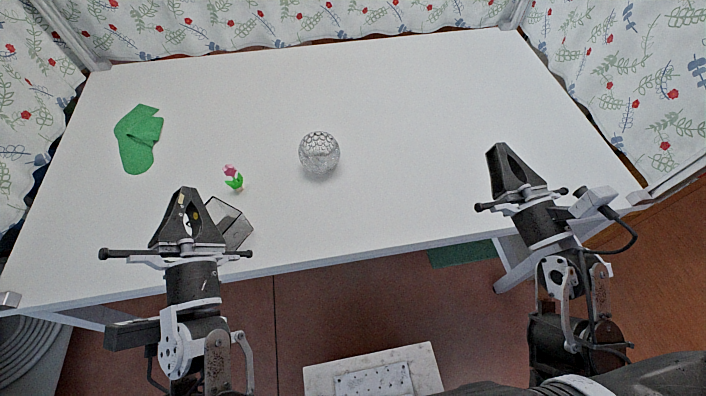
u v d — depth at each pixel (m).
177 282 0.338
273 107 0.855
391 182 0.722
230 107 0.854
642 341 0.948
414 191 0.709
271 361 1.248
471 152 0.772
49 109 0.780
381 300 1.377
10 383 1.044
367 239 0.645
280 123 0.822
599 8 0.772
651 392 0.166
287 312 1.348
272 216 0.673
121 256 0.314
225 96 0.878
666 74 0.644
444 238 0.648
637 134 0.728
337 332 1.306
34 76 0.769
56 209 0.680
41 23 0.816
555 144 0.787
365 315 1.343
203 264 0.355
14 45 0.724
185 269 0.343
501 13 1.046
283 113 0.842
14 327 1.145
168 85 0.902
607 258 1.024
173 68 0.944
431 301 1.376
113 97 0.874
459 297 1.386
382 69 0.946
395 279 1.428
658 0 0.640
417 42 1.022
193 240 0.373
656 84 0.665
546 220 0.375
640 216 0.894
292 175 0.732
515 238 1.529
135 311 1.348
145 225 0.660
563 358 0.347
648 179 0.724
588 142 0.791
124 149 0.769
